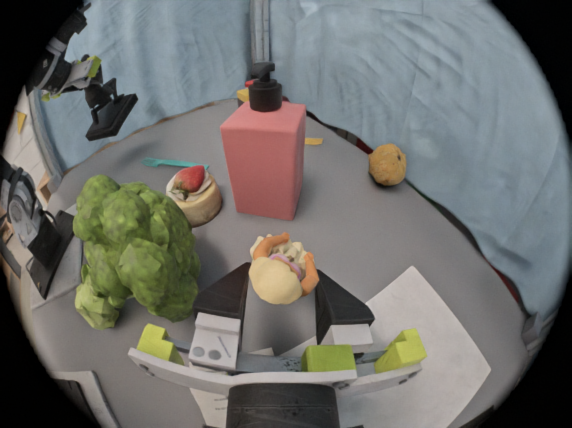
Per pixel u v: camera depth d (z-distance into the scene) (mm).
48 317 128
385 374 83
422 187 320
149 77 438
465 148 228
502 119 153
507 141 159
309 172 354
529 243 147
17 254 815
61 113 290
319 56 403
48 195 654
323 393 68
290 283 86
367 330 103
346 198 313
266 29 466
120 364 135
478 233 247
